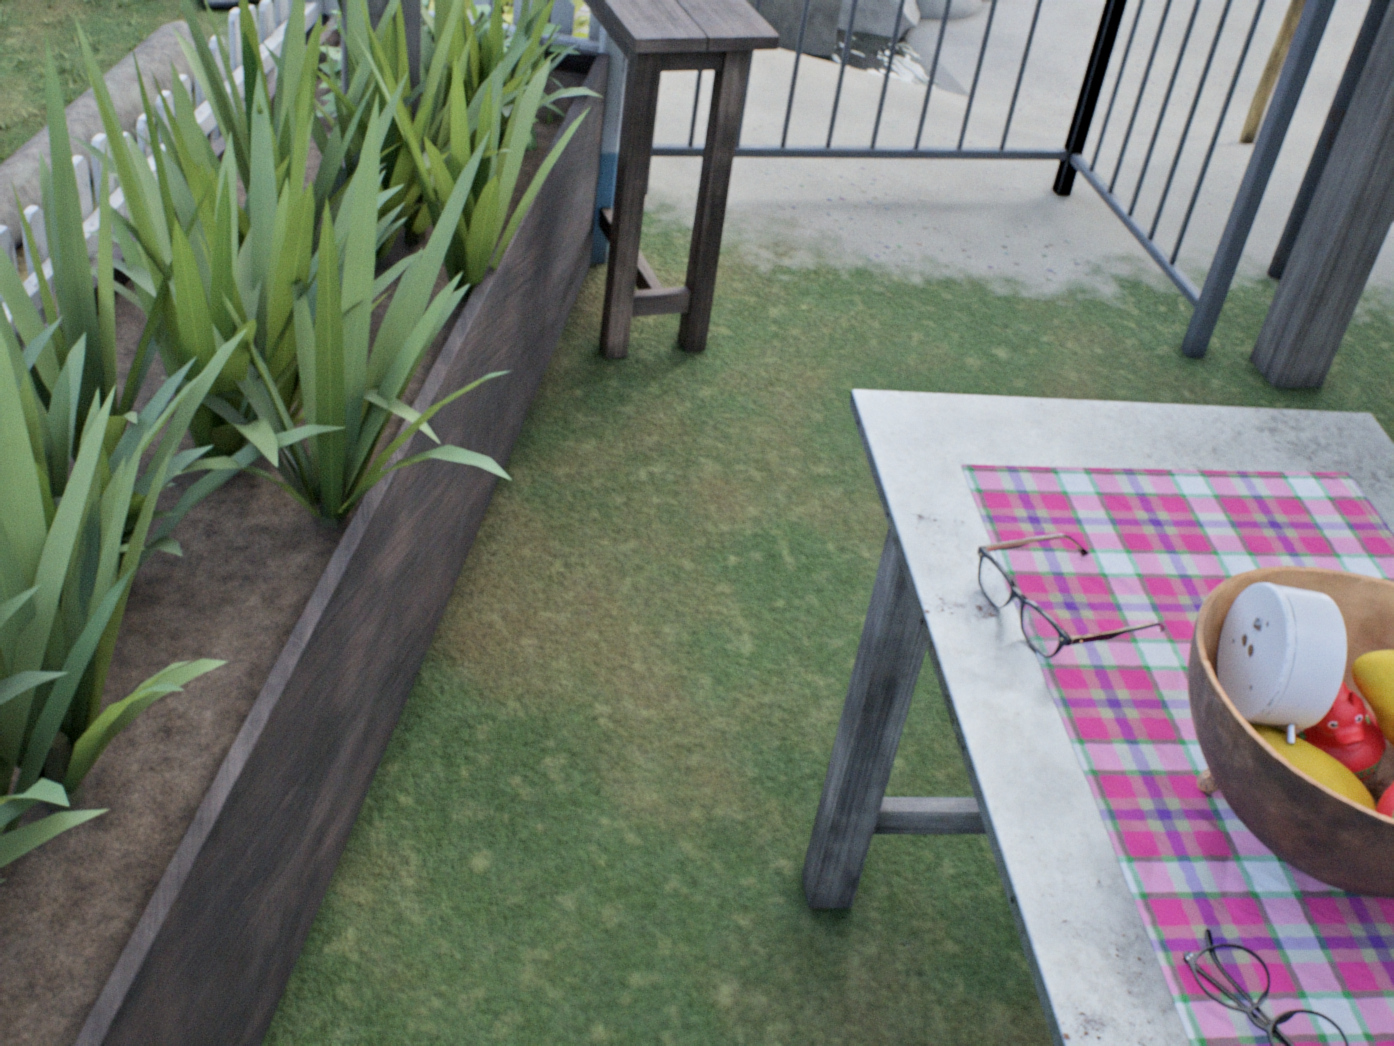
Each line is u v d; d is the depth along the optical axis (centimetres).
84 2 410.6
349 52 232.6
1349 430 182.1
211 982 159.8
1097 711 139.5
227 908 160.5
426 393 210.8
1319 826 113.8
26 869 149.4
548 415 291.3
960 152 378.9
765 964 202.2
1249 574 133.0
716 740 232.0
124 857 151.7
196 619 178.3
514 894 205.9
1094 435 174.6
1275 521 165.8
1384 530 167.0
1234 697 128.2
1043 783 131.9
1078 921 120.9
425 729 226.6
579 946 200.8
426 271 185.2
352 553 183.9
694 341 313.3
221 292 180.1
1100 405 179.6
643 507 273.3
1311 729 130.9
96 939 144.3
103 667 149.6
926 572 152.0
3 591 142.9
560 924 203.1
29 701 146.3
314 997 190.4
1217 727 119.2
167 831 154.7
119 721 151.6
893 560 175.6
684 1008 195.6
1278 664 122.5
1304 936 122.4
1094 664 144.4
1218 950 120.3
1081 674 143.1
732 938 204.7
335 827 200.8
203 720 166.7
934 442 169.6
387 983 193.1
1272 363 332.4
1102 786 132.4
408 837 211.0
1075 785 132.2
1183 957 118.9
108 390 189.8
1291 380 331.7
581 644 244.5
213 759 162.6
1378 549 164.2
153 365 215.2
